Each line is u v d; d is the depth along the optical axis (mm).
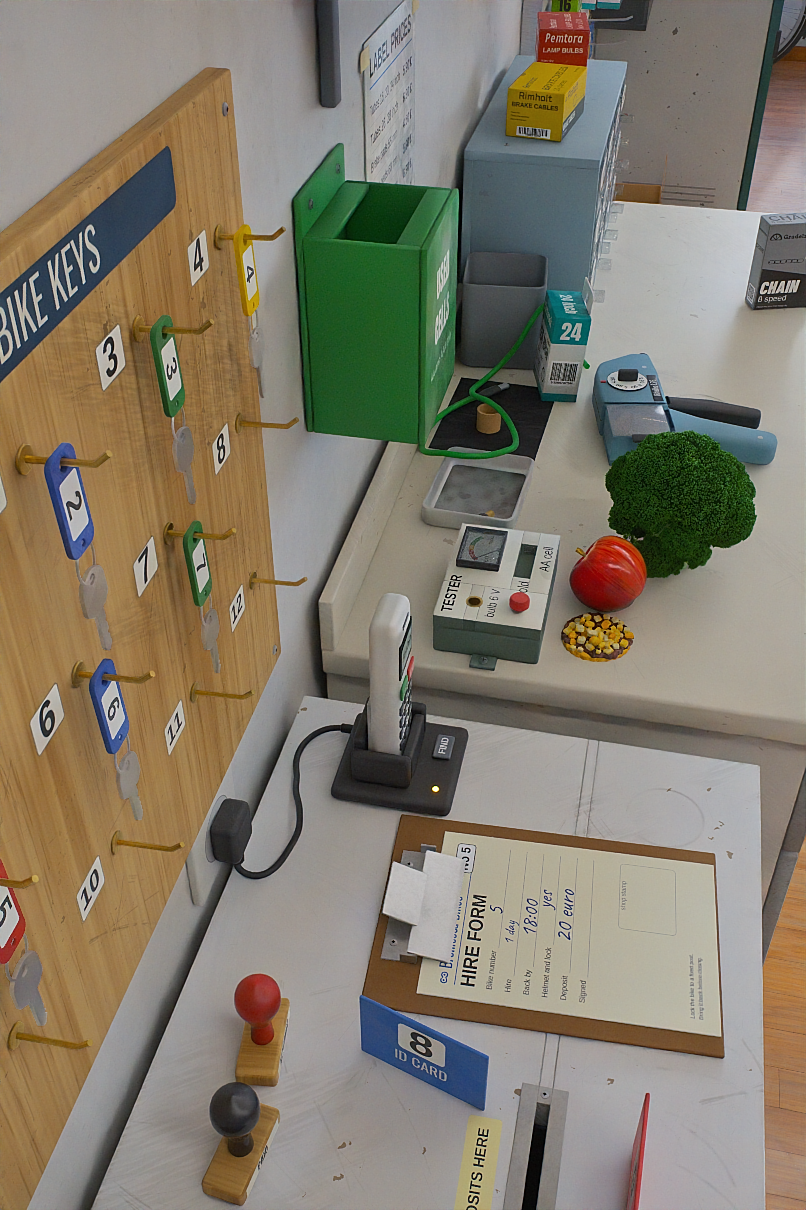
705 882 914
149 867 741
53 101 535
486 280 1592
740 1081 794
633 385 1433
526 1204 1009
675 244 1881
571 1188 739
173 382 629
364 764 963
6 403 498
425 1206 731
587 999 836
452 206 967
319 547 1121
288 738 1040
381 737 955
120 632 647
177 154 634
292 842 944
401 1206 731
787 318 1678
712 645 1136
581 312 1436
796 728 1063
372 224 1017
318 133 937
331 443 1111
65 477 517
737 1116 775
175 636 730
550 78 1563
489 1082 793
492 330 1526
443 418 1463
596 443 1419
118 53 589
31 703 556
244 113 772
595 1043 815
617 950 867
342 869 930
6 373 494
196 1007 837
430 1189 739
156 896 761
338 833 958
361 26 1017
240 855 887
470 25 1517
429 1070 780
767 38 3336
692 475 1132
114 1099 785
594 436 1431
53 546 556
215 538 687
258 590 888
